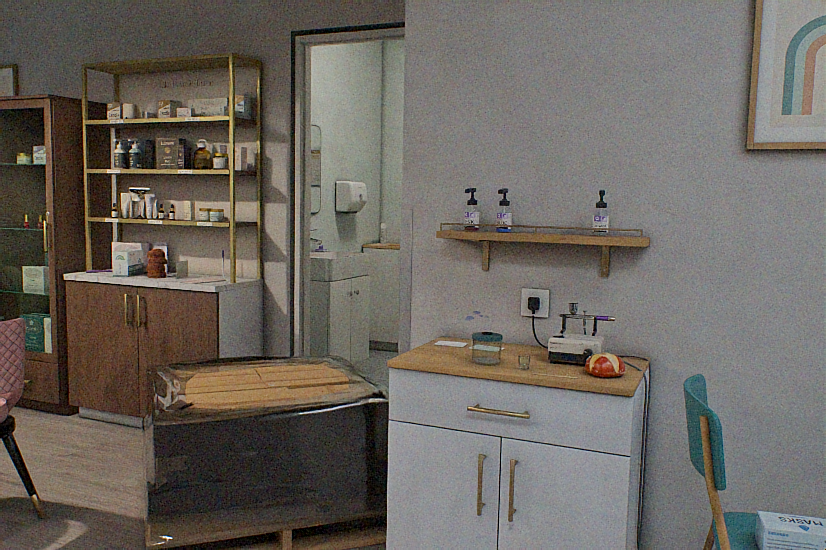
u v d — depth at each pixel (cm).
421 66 226.4
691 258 199.7
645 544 211.4
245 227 383.4
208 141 388.2
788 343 191.9
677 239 200.8
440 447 191.8
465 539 191.2
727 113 193.1
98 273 391.3
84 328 384.7
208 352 352.9
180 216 400.1
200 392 269.9
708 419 151.5
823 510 192.0
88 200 395.0
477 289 225.4
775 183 189.9
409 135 230.0
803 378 191.2
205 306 351.2
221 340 353.2
